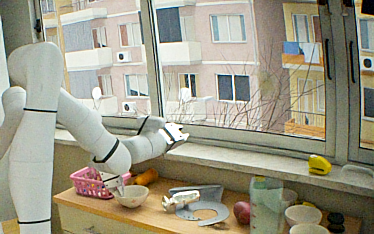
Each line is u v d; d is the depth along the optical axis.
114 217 1.448
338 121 1.177
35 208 0.785
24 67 0.722
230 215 1.321
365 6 0.782
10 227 1.721
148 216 1.393
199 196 1.361
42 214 0.799
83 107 0.864
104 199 1.586
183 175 1.675
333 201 1.224
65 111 0.847
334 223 1.143
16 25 2.265
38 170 0.769
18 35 2.284
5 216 2.313
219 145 1.578
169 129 1.104
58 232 2.526
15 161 0.766
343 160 1.211
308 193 1.290
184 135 1.144
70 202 1.608
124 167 0.945
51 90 0.750
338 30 1.045
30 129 0.748
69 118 0.852
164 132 1.087
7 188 2.289
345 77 1.097
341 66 1.092
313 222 1.073
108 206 1.516
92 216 1.554
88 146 0.903
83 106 0.866
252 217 1.211
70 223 1.679
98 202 1.564
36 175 0.770
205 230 1.245
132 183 1.720
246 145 1.488
